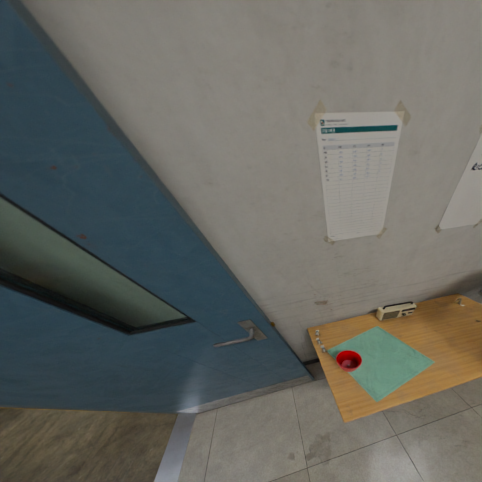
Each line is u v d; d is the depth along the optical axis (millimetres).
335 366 699
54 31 203
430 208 537
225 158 327
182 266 321
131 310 544
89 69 226
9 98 154
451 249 727
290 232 478
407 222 557
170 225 264
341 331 867
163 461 977
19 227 327
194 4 212
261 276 574
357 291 789
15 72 146
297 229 477
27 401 535
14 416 1278
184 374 671
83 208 224
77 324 361
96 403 668
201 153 314
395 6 249
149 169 224
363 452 938
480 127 398
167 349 513
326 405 1159
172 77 247
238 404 1214
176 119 276
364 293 818
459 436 961
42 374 455
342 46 263
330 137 342
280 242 494
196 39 229
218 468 932
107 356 467
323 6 234
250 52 247
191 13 216
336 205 452
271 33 240
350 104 314
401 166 420
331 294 755
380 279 763
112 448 1053
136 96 251
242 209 402
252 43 242
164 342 483
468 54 304
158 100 258
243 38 237
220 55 243
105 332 398
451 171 462
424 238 634
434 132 382
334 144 353
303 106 301
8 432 1184
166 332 453
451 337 775
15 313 308
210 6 215
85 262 404
